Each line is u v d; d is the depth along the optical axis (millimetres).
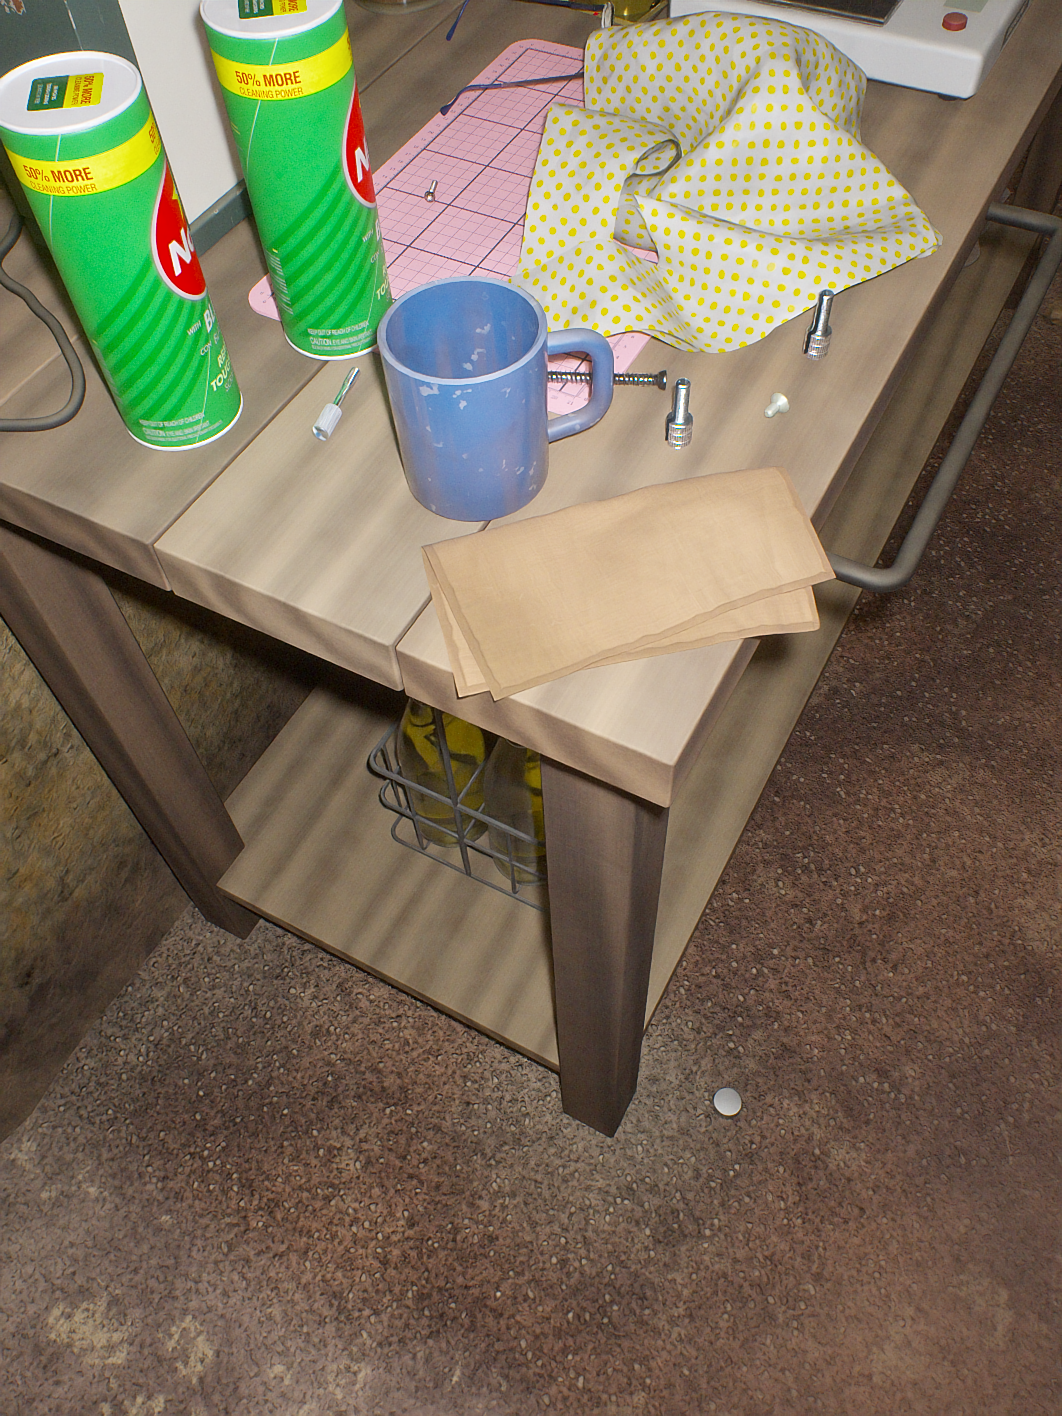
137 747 997
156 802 1063
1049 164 1717
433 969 1150
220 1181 1179
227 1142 1201
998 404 1788
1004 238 1794
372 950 1164
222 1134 1205
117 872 1213
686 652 536
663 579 554
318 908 1193
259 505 602
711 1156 1173
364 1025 1266
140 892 1267
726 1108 1191
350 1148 1192
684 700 521
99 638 899
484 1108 1209
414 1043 1252
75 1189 1180
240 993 1292
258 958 1315
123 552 612
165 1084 1238
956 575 1596
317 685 1357
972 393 1805
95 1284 1129
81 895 1173
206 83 676
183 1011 1283
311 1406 1064
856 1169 1160
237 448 628
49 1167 1194
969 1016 1244
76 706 959
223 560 581
